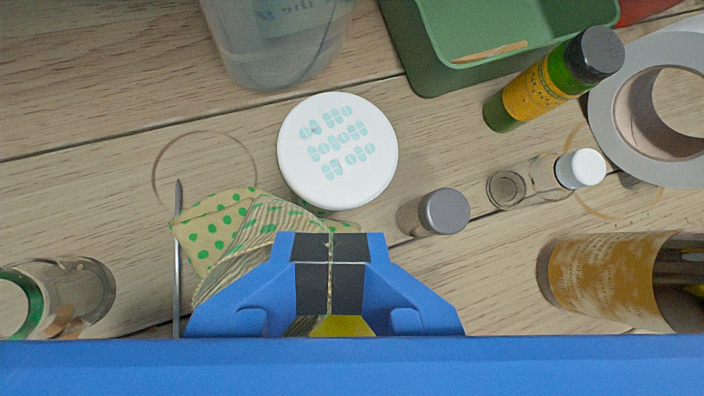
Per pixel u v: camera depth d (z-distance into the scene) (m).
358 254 0.091
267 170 0.249
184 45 0.249
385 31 0.282
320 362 0.051
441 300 0.076
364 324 0.189
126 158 0.232
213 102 0.248
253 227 0.116
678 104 0.333
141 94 0.239
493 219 0.279
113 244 0.224
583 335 0.061
